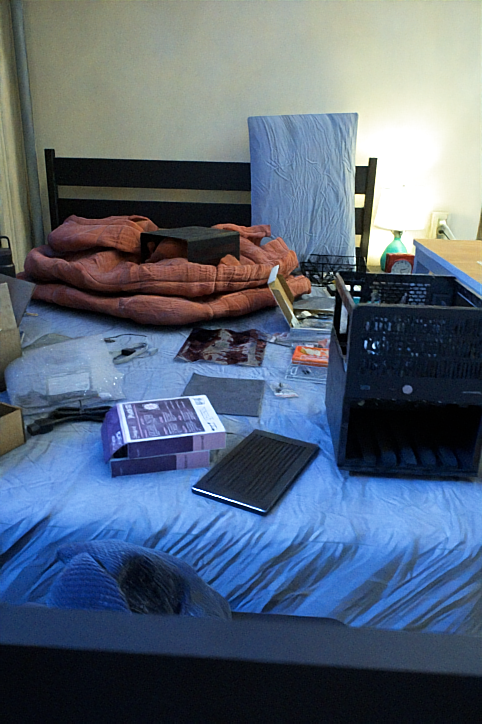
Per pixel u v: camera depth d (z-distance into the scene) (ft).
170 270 5.508
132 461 3.076
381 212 7.970
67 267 5.887
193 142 8.358
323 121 7.687
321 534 2.735
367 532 2.737
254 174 7.872
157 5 7.770
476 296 3.156
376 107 8.054
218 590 2.855
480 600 2.817
